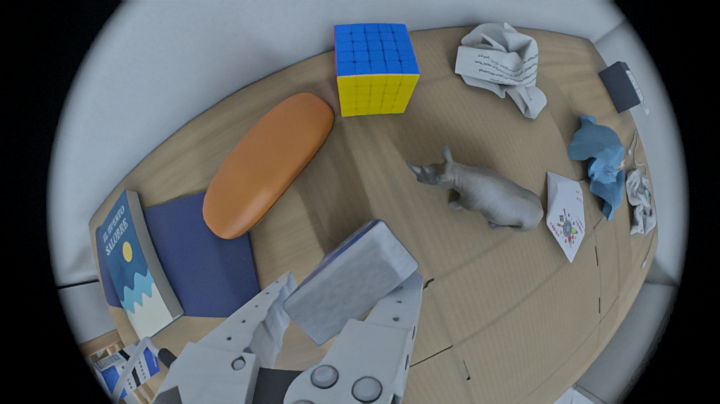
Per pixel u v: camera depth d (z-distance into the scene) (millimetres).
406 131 194
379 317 66
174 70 118
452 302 185
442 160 194
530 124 205
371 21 180
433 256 187
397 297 77
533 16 200
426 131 195
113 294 155
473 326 185
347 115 189
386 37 135
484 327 185
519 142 202
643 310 251
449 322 184
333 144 189
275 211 185
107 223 143
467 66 185
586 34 241
